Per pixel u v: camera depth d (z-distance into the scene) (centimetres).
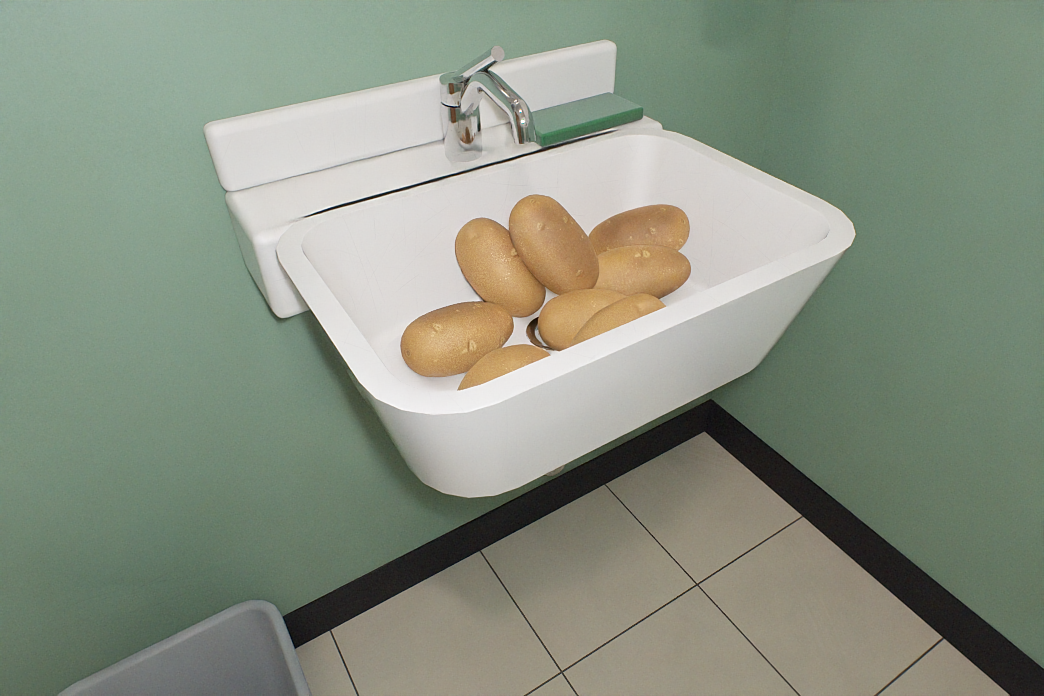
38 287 67.8
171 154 67.9
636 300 60.2
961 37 84.5
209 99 67.1
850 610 123.6
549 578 129.8
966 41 84.2
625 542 135.6
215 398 85.2
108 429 79.8
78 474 80.8
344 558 114.7
